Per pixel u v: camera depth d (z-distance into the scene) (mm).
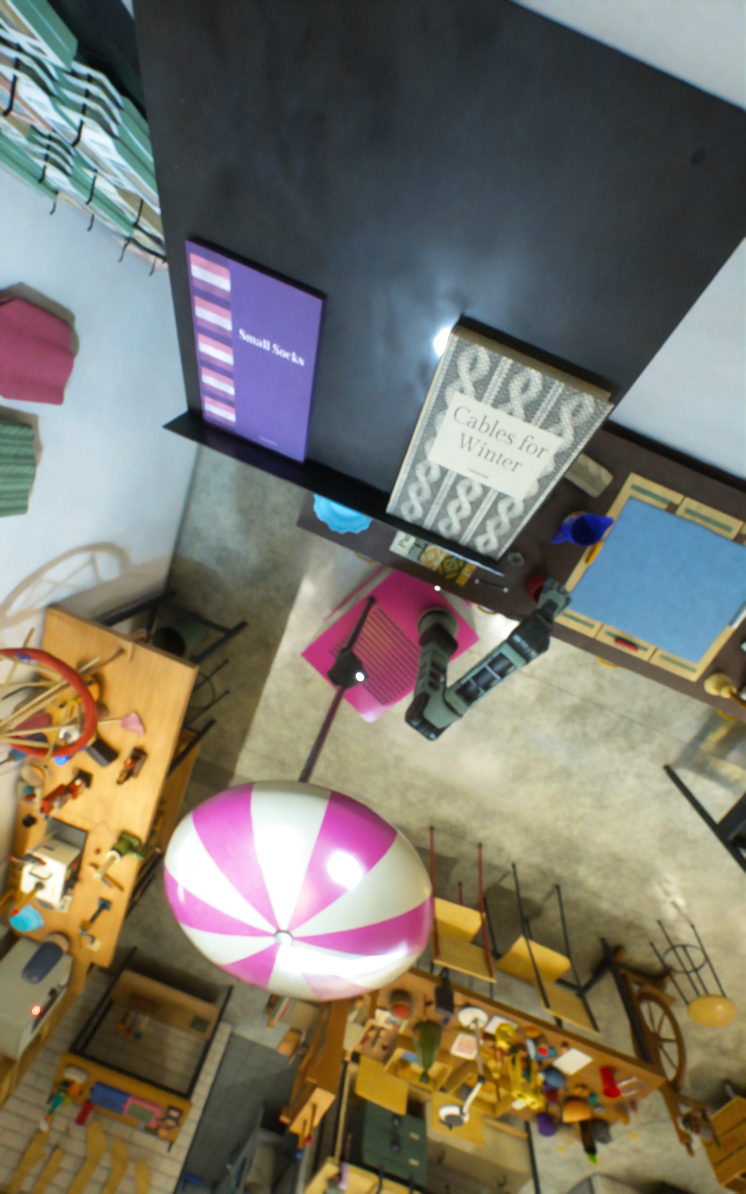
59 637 1738
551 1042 2329
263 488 2328
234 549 2453
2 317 1066
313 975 786
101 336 1437
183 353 614
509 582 1292
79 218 1210
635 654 1312
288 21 352
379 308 491
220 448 651
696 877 2788
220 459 2306
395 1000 2296
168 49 386
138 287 1498
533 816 2785
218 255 487
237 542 2439
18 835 2124
